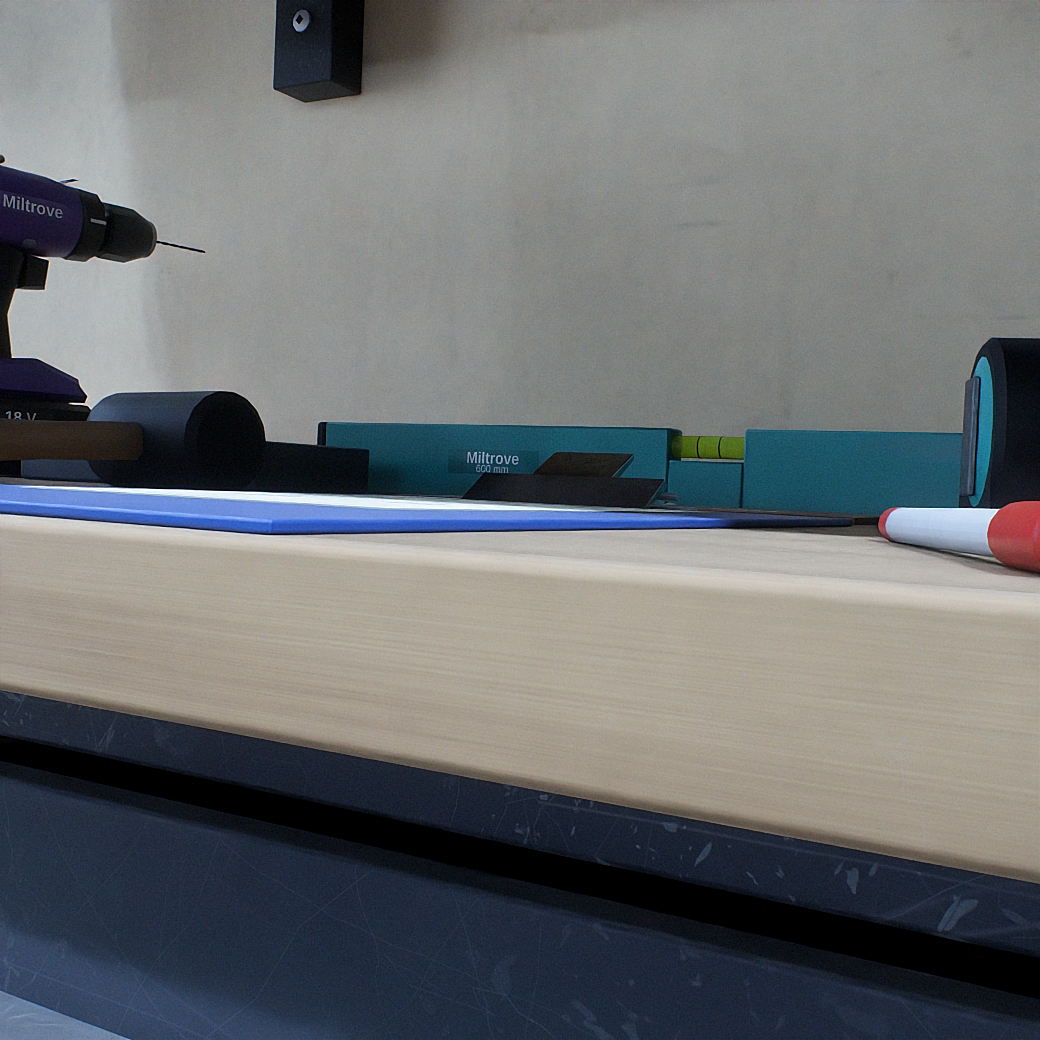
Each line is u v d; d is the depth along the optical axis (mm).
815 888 215
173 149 1114
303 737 211
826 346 815
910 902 207
